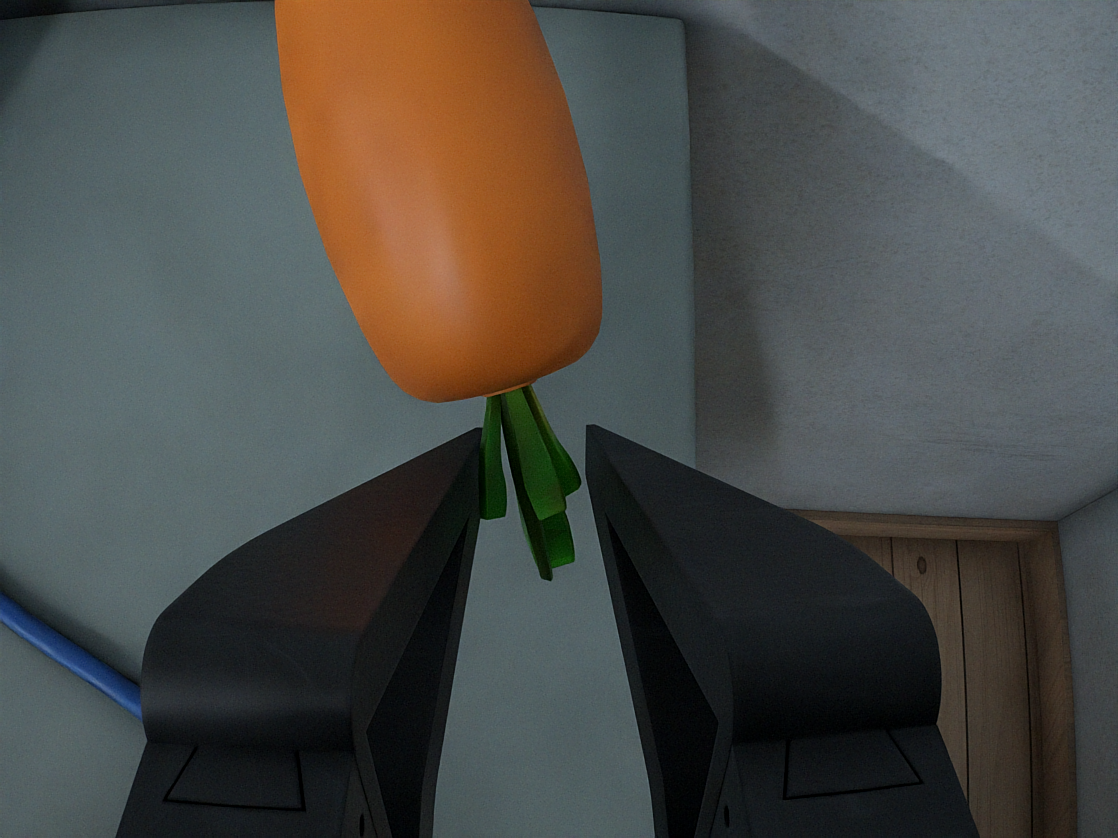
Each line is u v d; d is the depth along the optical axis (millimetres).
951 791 66
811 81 396
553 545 144
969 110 399
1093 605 927
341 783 68
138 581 250
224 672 70
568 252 119
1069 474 870
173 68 330
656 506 103
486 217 112
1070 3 323
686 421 278
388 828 83
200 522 258
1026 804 946
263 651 71
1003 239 497
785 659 71
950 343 625
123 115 320
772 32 369
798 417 771
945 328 605
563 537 144
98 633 243
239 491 263
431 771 106
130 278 290
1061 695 951
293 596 79
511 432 134
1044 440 786
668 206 310
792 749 70
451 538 115
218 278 292
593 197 310
